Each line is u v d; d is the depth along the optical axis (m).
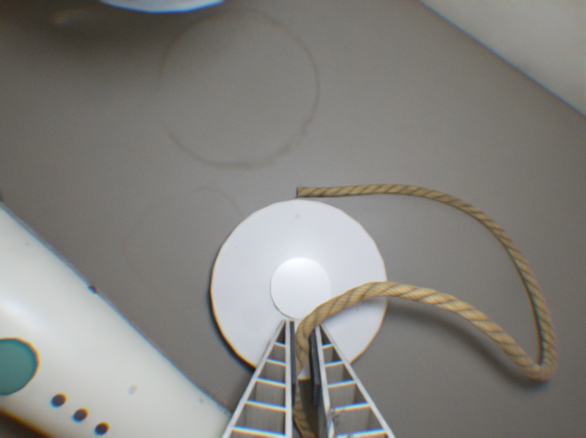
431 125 0.216
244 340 0.174
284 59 0.219
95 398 0.125
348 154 0.212
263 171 0.210
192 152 0.210
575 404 0.199
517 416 0.197
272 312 0.174
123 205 0.205
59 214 0.204
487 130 0.216
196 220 0.205
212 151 0.210
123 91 0.213
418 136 0.215
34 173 0.206
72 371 0.123
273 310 0.174
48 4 0.219
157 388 0.137
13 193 0.204
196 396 0.149
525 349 0.202
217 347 0.197
